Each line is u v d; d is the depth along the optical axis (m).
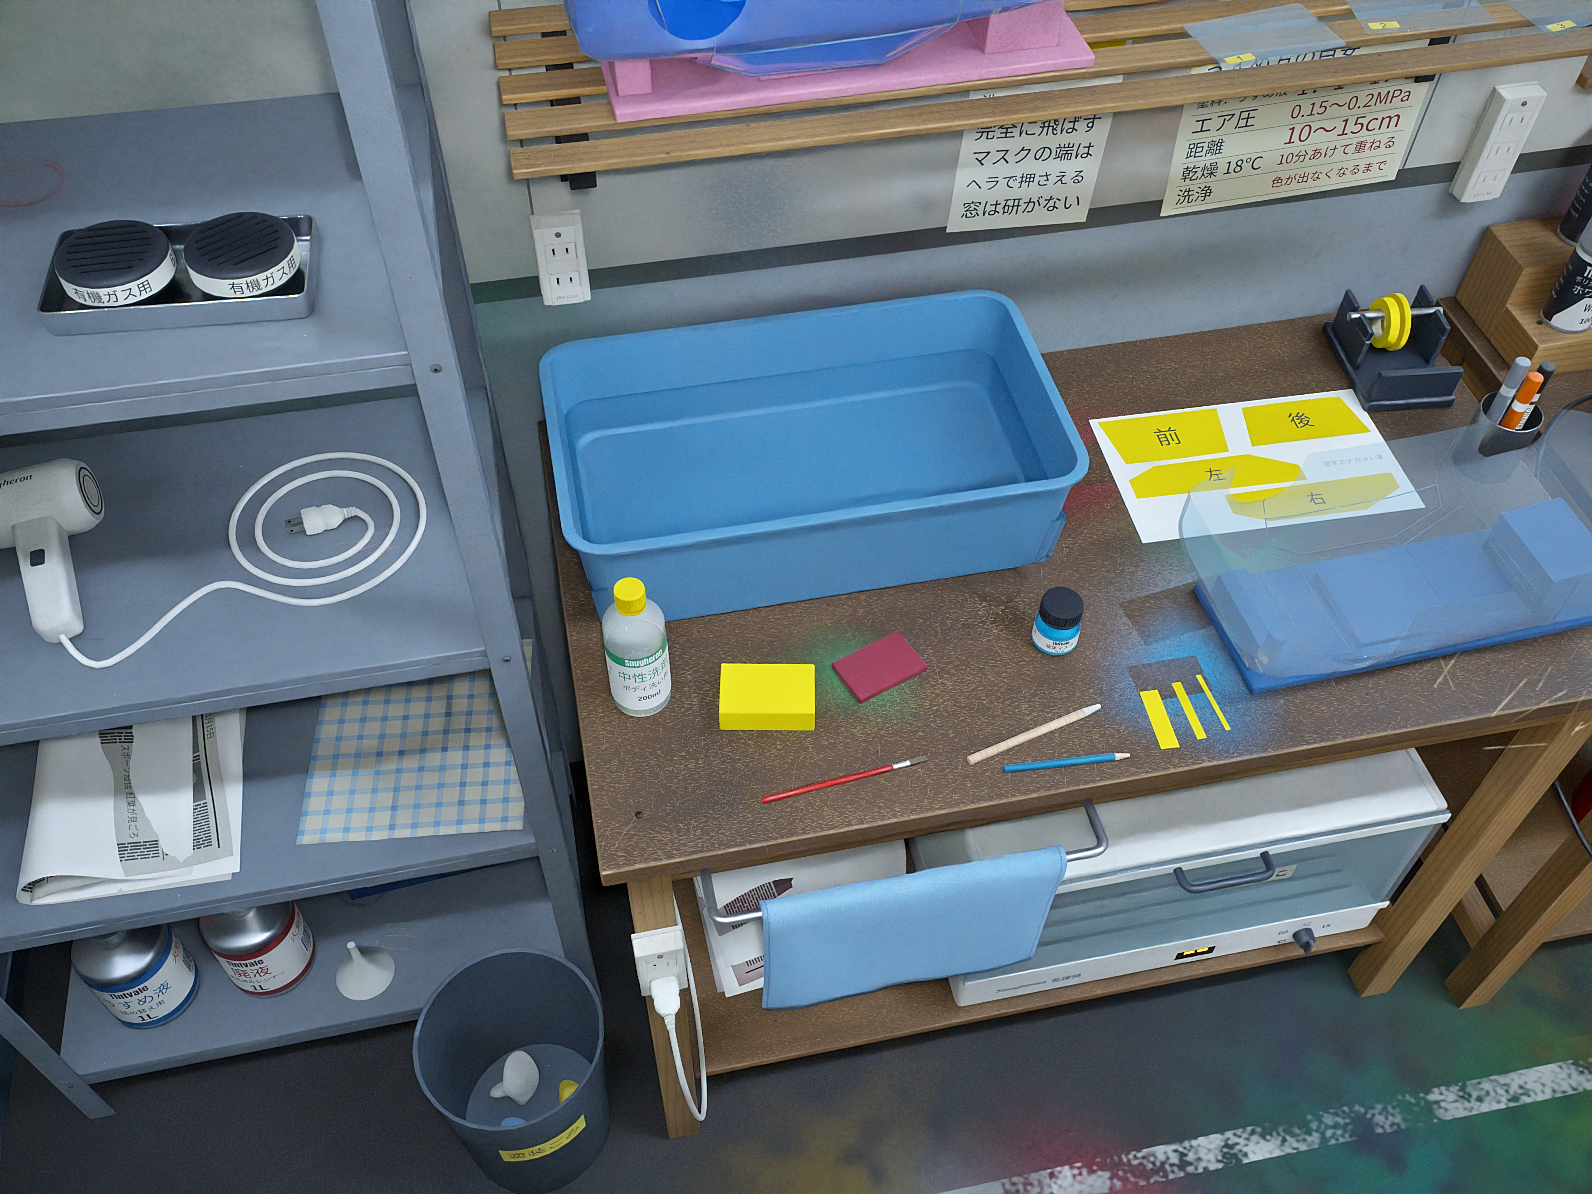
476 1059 1.761
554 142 1.287
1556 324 1.556
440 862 1.513
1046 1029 1.875
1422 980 1.926
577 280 1.377
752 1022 1.731
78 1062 1.715
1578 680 1.324
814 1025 1.730
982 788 1.243
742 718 1.263
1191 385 1.575
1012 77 1.116
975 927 1.330
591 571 1.278
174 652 1.253
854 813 1.225
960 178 1.405
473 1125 1.520
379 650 1.256
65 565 1.262
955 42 1.131
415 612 1.284
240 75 1.182
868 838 1.308
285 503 1.367
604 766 1.253
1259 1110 1.812
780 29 1.008
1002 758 1.262
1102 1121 1.801
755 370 1.467
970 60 1.114
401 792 1.558
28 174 1.121
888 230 1.438
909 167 1.386
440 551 1.330
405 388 1.464
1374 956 1.853
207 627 1.271
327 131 1.164
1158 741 1.275
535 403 1.515
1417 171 1.525
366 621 1.277
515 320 1.427
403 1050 1.849
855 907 1.251
